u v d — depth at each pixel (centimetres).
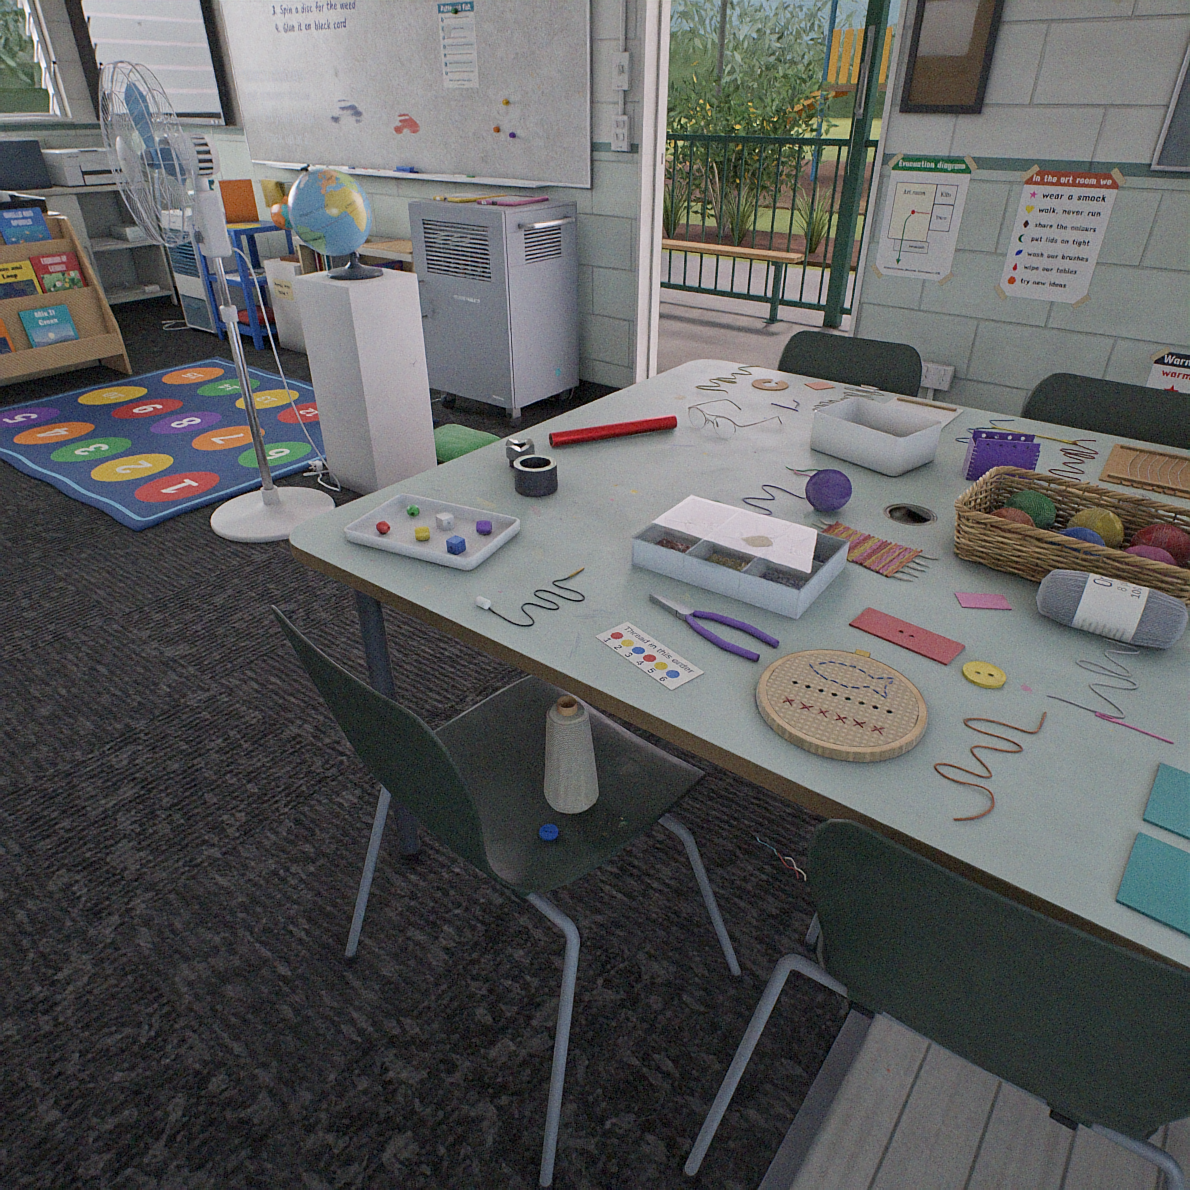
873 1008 87.3
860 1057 121.9
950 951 64.9
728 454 145.0
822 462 141.9
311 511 275.4
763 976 133.0
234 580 241.3
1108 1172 108.9
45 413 365.9
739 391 176.0
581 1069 120.3
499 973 133.4
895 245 274.0
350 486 295.8
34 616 224.5
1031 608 101.5
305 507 277.1
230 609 227.7
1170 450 147.1
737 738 80.9
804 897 146.2
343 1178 108.1
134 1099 116.6
